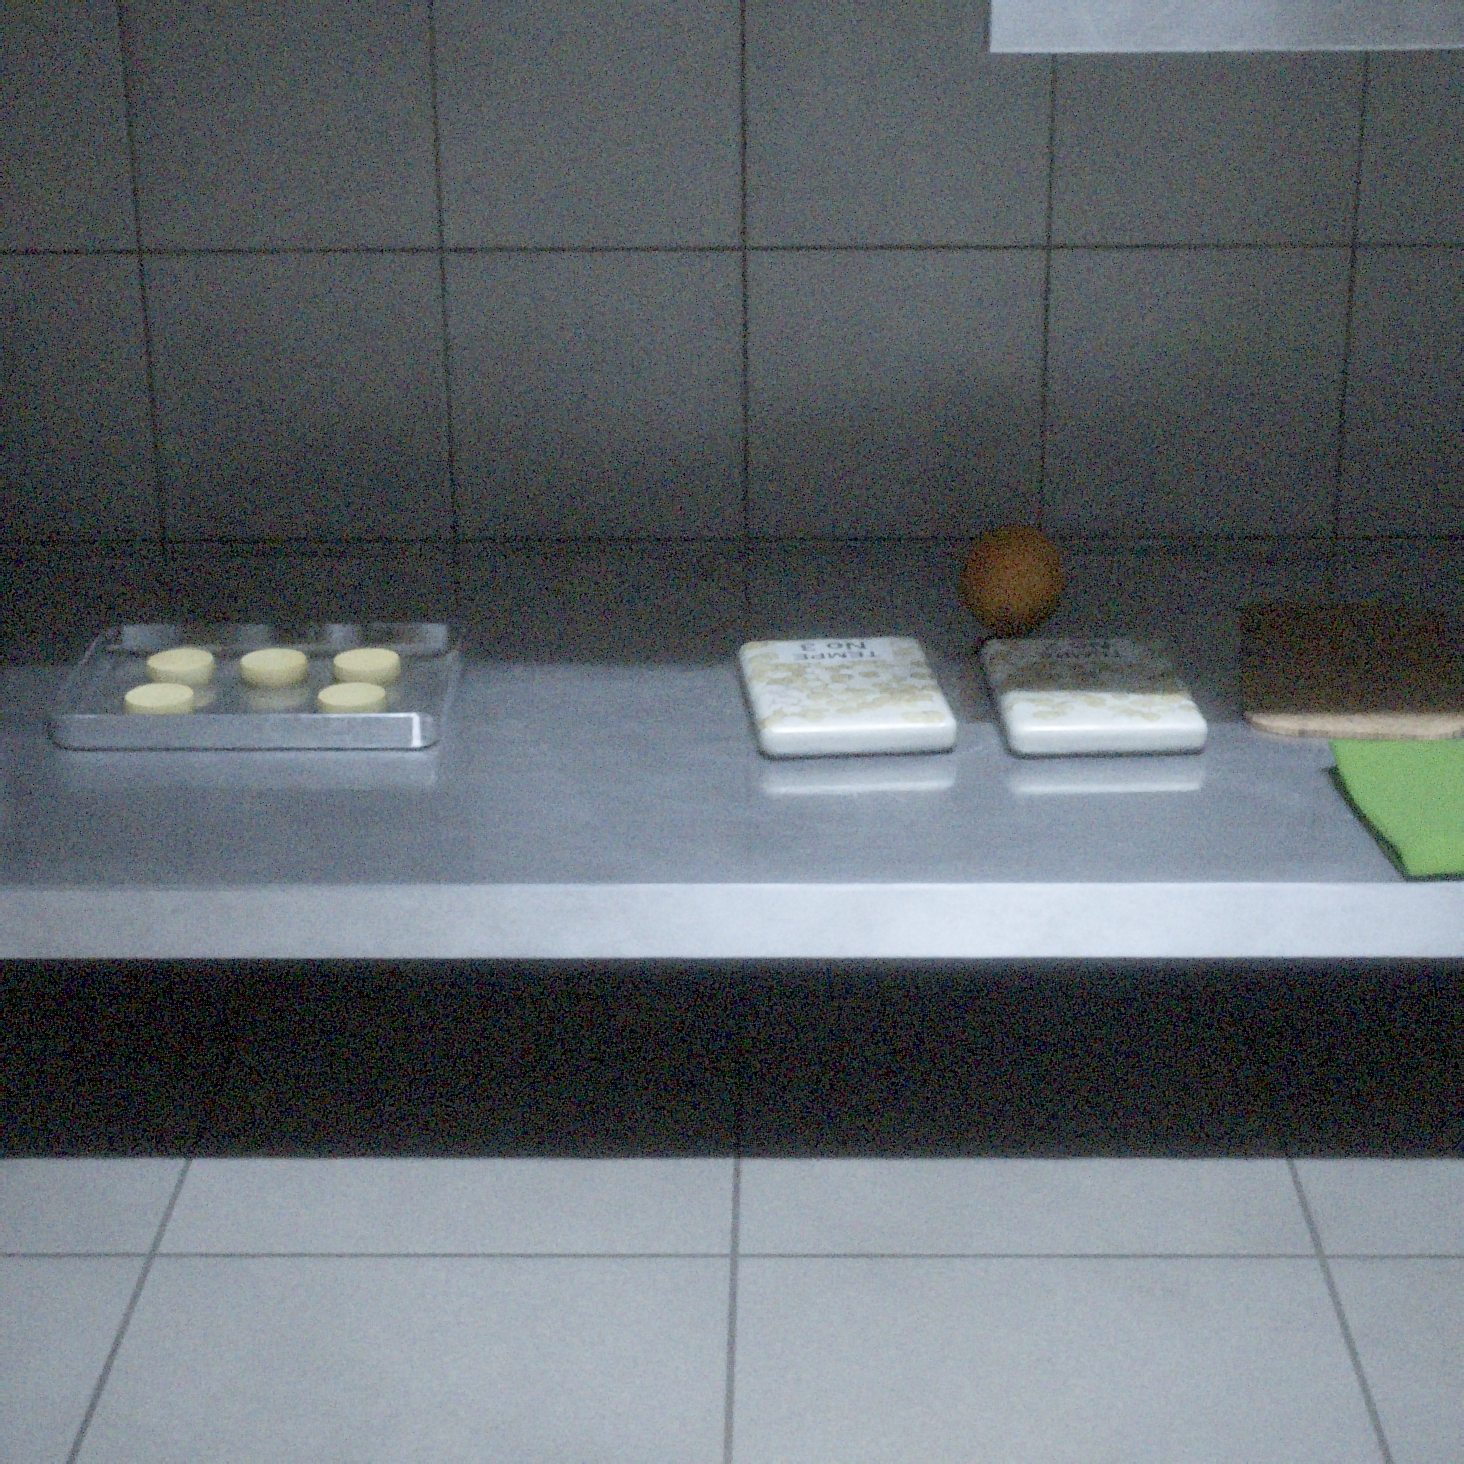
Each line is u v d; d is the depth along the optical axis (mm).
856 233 1890
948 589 1859
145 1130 1605
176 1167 1566
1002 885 1418
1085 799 1521
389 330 1918
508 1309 1430
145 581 1889
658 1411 1346
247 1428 1336
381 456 1949
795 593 1854
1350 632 1758
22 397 1938
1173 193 1877
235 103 1867
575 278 1904
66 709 1635
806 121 1865
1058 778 1549
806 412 1933
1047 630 1780
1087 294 1902
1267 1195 1528
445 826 1494
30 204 1892
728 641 1766
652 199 1884
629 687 1690
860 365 1921
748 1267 1465
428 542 1970
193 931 1433
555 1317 1422
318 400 1936
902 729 1573
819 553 1968
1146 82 1852
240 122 1871
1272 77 1850
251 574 1901
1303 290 1898
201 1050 1696
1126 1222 1503
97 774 1567
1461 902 1416
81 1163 1571
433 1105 1630
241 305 1914
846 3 1838
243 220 1893
